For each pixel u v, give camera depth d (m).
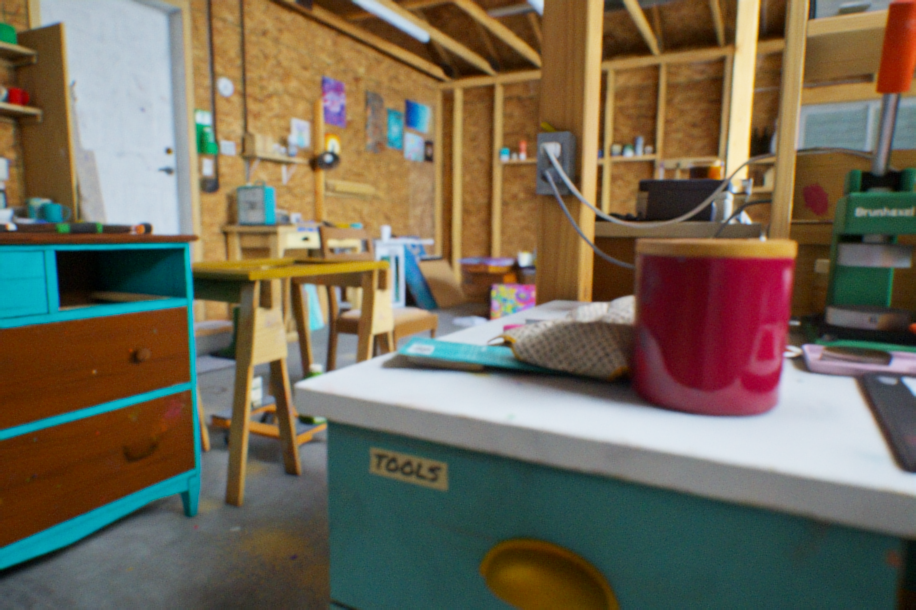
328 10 5.037
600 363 0.476
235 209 4.542
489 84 6.861
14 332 1.297
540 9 4.569
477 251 7.273
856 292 0.694
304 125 5.129
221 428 2.557
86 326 1.437
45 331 1.354
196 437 1.747
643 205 1.310
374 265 2.404
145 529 1.692
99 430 1.483
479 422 0.401
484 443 0.401
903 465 0.321
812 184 0.872
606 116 6.233
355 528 0.491
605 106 6.361
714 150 5.912
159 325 1.613
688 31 5.846
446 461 0.441
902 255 0.604
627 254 1.195
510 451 0.392
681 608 0.370
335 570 0.507
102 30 3.662
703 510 0.357
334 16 5.110
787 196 0.714
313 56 5.197
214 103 4.274
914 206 0.588
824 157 0.861
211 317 4.410
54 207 2.902
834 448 0.346
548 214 1.089
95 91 3.645
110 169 3.766
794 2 0.688
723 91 5.846
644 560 0.378
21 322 1.308
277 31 4.801
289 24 4.915
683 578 0.368
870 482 0.299
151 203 4.031
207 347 4.065
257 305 1.846
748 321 0.387
